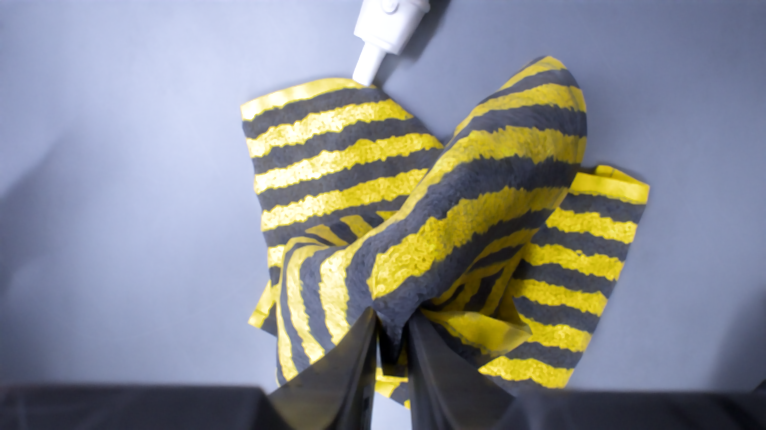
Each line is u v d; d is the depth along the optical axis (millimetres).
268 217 304
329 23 301
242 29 305
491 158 171
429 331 120
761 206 292
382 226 152
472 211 155
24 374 336
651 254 299
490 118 188
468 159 162
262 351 322
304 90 293
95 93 315
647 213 297
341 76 303
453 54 297
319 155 293
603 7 288
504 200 175
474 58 296
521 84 219
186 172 316
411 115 287
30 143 322
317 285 169
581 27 290
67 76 316
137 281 324
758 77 285
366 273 142
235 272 319
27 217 326
